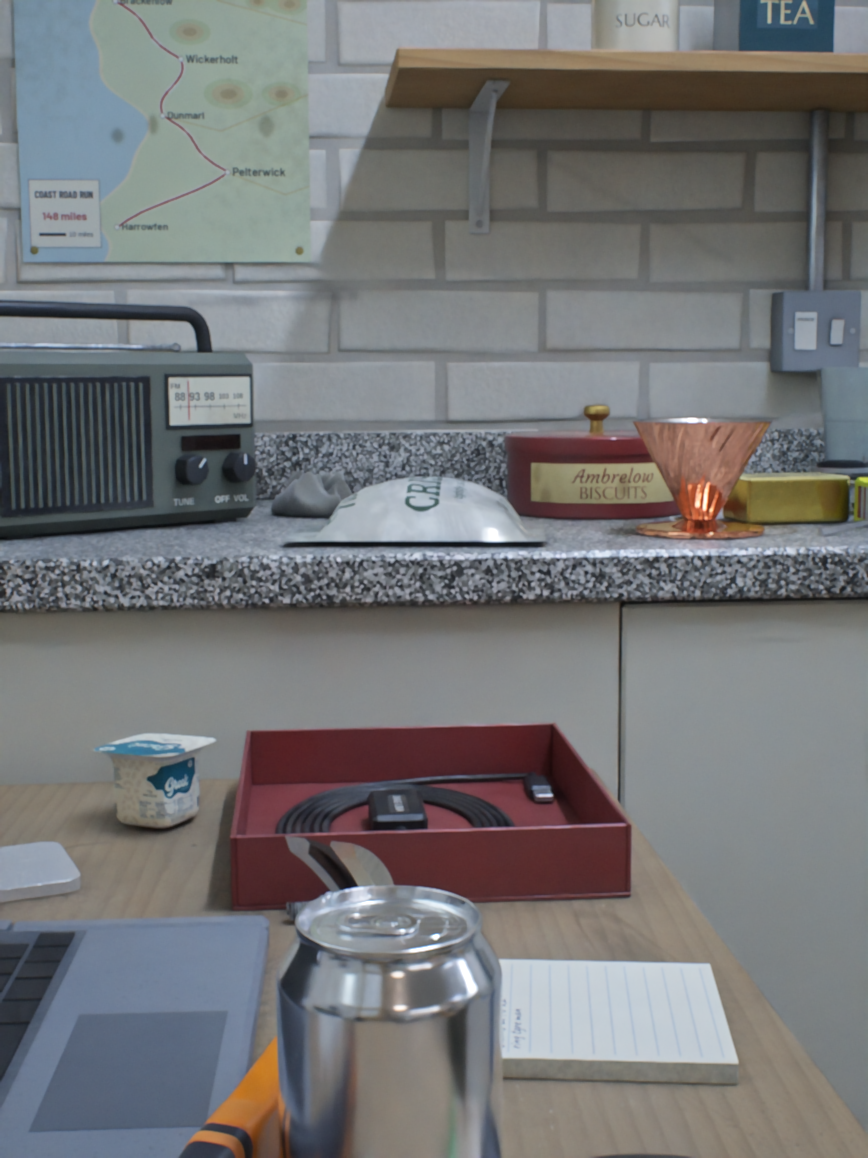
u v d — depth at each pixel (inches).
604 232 63.81
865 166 64.41
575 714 44.63
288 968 16.84
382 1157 16.20
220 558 42.56
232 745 43.85
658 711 44.76
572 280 64.02
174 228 62.07
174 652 43.35
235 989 26.10
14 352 46.73
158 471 50.28
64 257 61.83
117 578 42.27
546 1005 26.29
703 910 45.69
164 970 26.96
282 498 55.04
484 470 63.43
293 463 62.69
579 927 31.02
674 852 45.37
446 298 63.57
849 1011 46.53
